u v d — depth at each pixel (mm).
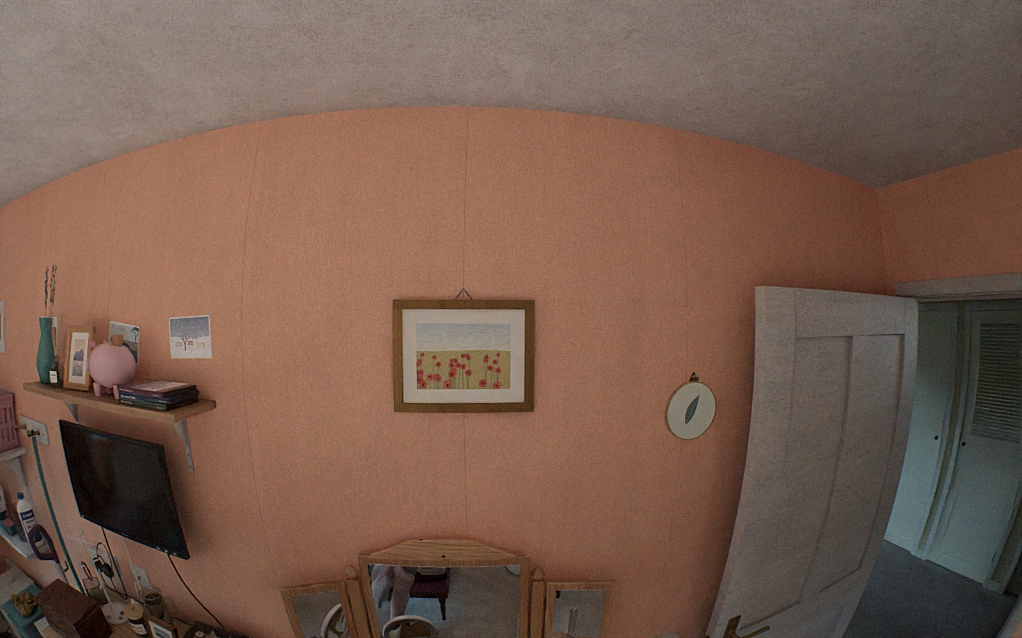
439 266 912
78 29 256
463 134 918
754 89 708
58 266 753
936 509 1662
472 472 920
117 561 768
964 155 585
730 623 842
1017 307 1093
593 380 952
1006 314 1214
